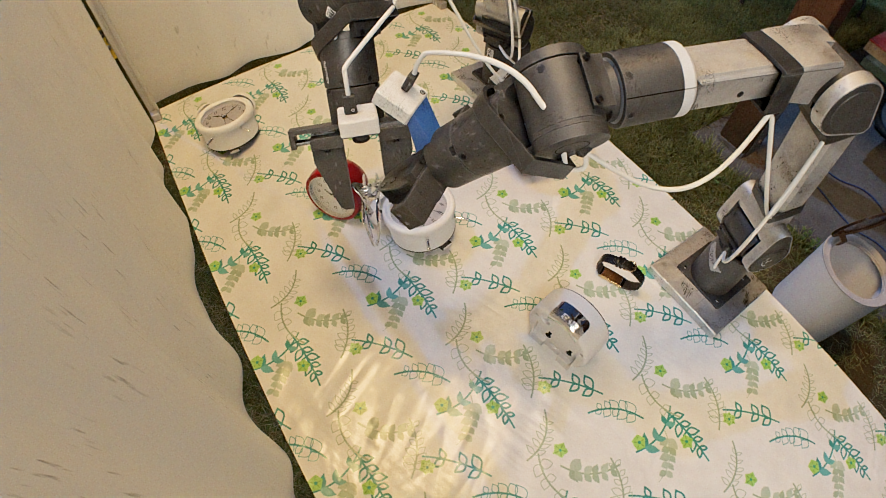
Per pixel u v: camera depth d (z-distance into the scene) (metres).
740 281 0.680
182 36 0.871
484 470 0.567
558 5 2.446
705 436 0.581
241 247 0.744
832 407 0.591
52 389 0.192
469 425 0.597
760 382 0.616
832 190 1.747
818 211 1.686
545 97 0.313
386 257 0.732
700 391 0.613
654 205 0.784
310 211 0.781
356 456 0.577
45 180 0.292
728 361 0.635
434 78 0.962
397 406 0.611
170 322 0.452
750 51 0.318
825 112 0.324
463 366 0.639
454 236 0.752
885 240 1.612
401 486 0.558
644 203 0.786
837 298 1.092
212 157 0.851
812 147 0.415
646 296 0.692
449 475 0.565
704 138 1.889
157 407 0.291
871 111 0.328
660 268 0.698
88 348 0.235
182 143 0.873
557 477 0.561
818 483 0.537
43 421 0.174
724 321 0.650
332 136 0.480
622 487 0.552
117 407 0.244
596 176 0.818
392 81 0.389
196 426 0.341
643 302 0.687
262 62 2.156
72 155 0.387
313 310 0.685
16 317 0.183
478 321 0.674
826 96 0.320
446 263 0.726
